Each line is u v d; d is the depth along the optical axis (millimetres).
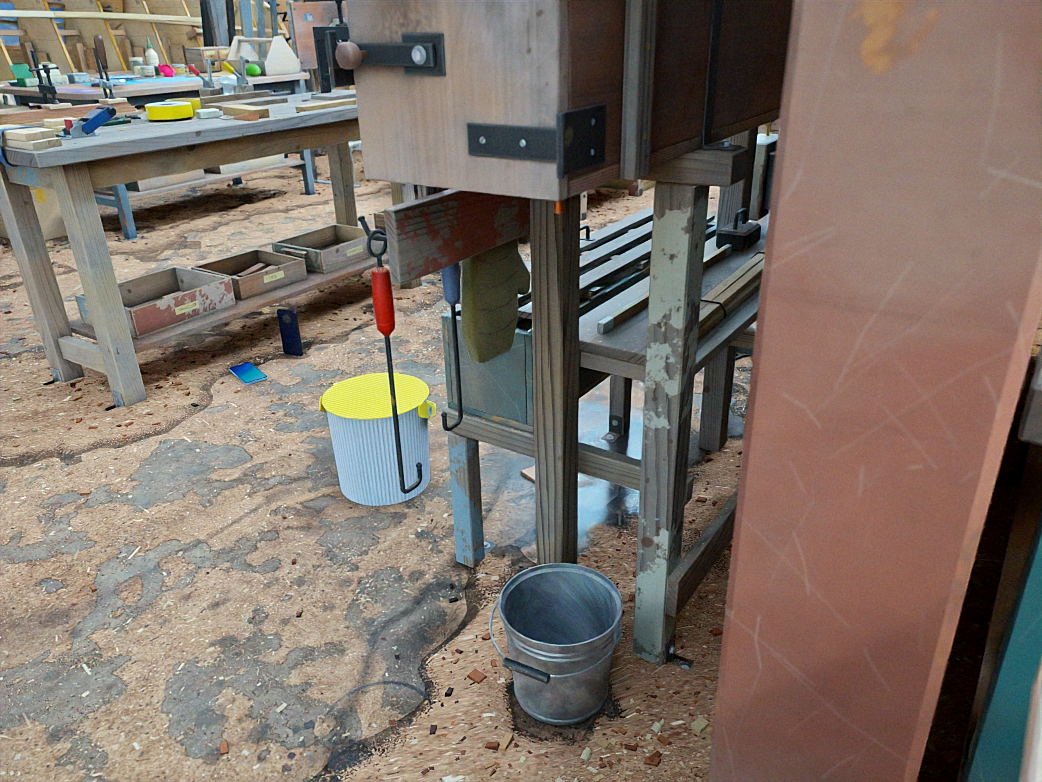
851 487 558
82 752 1358
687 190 1100
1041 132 425
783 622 632
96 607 1686
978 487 511
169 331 2609
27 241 2490
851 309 512
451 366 1580
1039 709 388
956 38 430
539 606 1471
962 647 1499
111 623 1641
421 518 1945
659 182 1120
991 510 1894
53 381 2731
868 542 566
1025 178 436
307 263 3171
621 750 1306
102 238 2322
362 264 3251
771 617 637
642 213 2124
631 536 1858
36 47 5873
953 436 507
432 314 3251
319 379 2700
